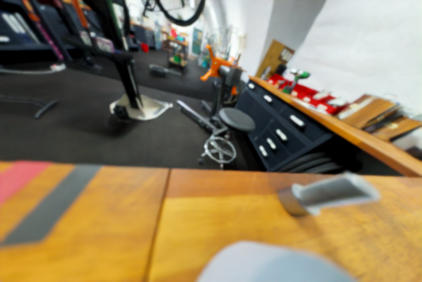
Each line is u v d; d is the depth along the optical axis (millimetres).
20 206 58
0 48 1186
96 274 50
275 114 1032
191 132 1399
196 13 1119
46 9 1501
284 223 95
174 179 94
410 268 100
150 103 1474
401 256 106
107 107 1265
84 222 61
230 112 761
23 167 70
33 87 1146
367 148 470
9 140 728
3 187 61
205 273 57
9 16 1261
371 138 618
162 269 57
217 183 104
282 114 954
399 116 643
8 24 1218
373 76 825
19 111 901
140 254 58
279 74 2502
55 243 53
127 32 1249
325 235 98
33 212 57
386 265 95
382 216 142
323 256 85
